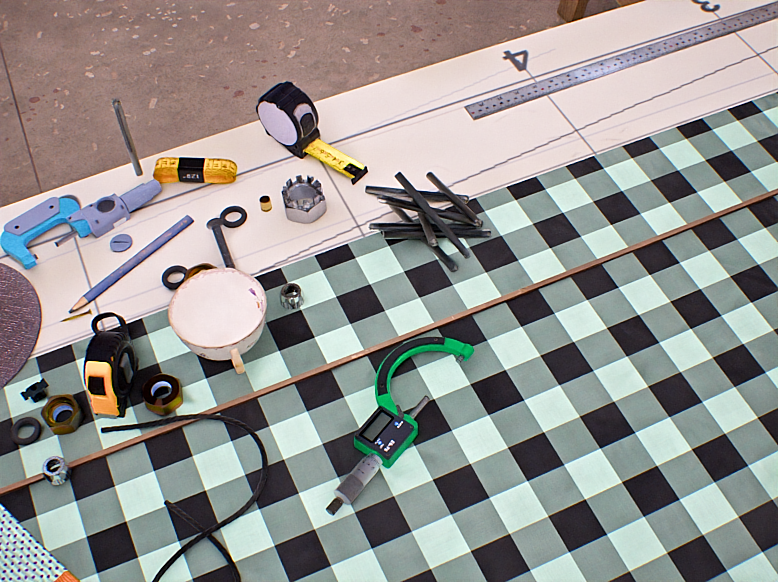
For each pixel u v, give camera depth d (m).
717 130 1.193
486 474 0.924
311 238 1.108
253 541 0.889
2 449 0.950
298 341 1.020
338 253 1.089
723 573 0.856
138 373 1.001
